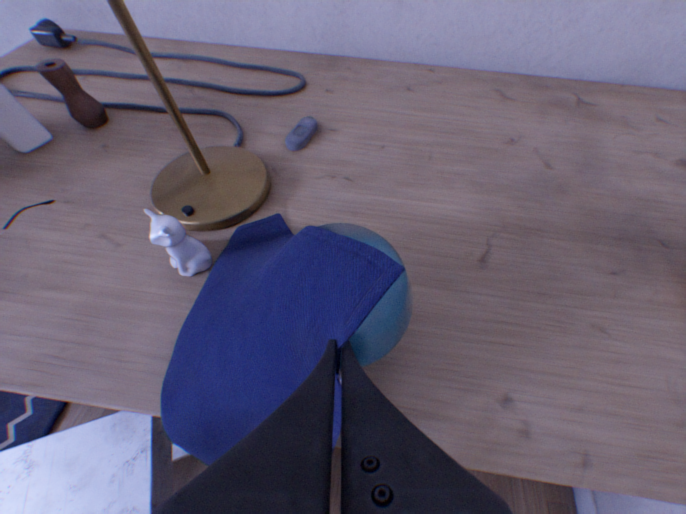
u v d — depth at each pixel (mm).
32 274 276
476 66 535
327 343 125
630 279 294
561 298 280
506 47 504
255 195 320
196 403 205
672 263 306
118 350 241
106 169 356
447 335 257
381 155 386
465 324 263
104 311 259
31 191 333
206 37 558
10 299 262
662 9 436
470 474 55
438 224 325
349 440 64
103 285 273
